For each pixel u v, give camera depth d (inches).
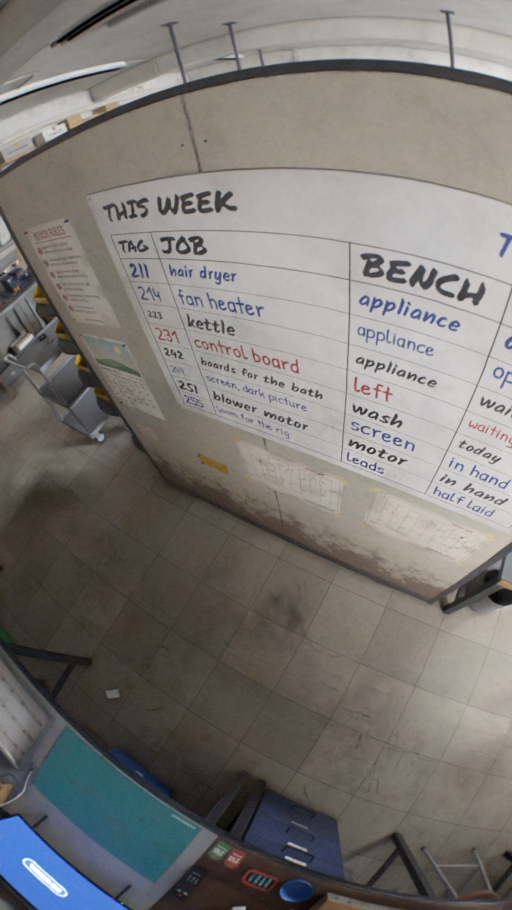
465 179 12.14
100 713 61.96
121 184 22.70
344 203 16.87
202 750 56.01
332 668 62.13
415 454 31.99
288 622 68.90
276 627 68.72
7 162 84.35
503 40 26.51
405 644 61.78
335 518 54.96
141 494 91.91
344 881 19.95
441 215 14.36
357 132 12.96
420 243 16.50
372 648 62.80
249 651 66.77
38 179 24.81
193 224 23.31
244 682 63.30
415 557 51.11
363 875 33.60
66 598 78.57
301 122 13.75
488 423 23.89
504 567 39.54
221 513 85.22
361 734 53.47
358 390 29.60
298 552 76.90
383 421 30.96
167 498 89.95
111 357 50.11
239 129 15.53
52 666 68.91
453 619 62.14
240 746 55.78
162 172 20.45
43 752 33.00
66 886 15.91
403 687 57.04
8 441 114.73
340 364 28.29
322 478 46.70
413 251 17.17
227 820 46.27
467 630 60.09
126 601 76.41
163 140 17.87
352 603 68.70
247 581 75.18
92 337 47.94
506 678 52.00
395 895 16.42
